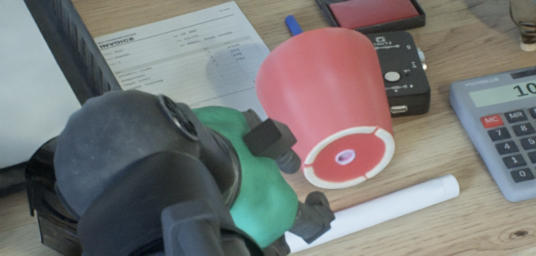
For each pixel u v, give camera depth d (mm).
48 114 1335
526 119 1294
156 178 722
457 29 1428
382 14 1430
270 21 1447
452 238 1209
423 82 1329
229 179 824
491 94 1320
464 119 1307
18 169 1284
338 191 1256
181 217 641
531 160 1256
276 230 897
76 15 1352
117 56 1409
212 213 643
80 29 1349
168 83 1374
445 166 1277
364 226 1211
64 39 1422
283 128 898
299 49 1238
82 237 736
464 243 1204
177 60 1401
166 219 643
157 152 758
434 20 1440
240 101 1351
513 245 1201
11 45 1417
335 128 1202
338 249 1203
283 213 899
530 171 1245
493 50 1401
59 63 1399
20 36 1427
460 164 1278
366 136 1218
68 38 1405
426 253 1197
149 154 755
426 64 1387
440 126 1318
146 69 1392
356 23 1420
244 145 888
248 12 1460
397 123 1323
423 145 1299
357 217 1206
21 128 1321
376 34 1386
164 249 692
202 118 904
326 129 1204
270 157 905
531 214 1228
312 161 1220
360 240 1210
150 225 697
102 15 1463
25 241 1221
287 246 1008
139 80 1379
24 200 1260
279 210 896
